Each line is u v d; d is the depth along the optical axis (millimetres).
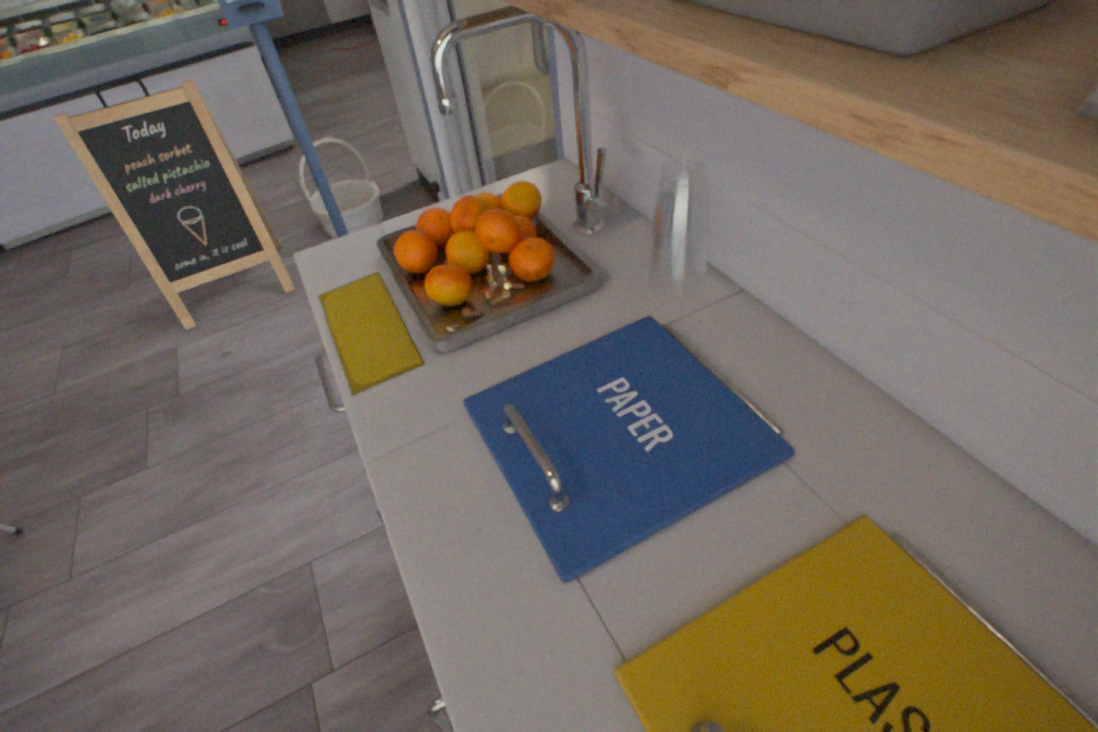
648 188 881
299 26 5302
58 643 1464
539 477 583
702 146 728
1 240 2987
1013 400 492
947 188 472
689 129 738
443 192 2347
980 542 492
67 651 1446
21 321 2572
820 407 614
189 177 2150
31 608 1544
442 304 796
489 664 472
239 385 2081
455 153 2151
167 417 2009
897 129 257
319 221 2889
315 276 920
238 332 2310
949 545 494
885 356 597
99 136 1994
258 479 1761
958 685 412
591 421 626
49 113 2829
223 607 1477
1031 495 511
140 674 1381
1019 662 418
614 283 811
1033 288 443
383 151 3407
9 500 1827
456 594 518
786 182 626
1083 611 445
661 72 744
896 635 440
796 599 468
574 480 575
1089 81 252
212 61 3093
